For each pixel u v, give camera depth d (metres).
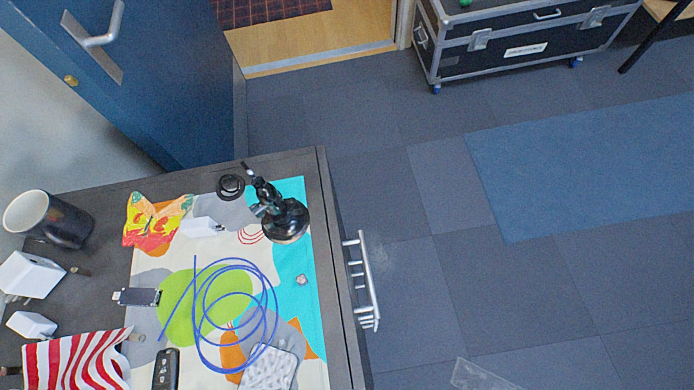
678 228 1.359
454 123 1.704
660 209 1.395
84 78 0.655
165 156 0.920
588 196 1.453
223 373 0.474
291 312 0.506
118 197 0.635
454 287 1.347
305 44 2.087
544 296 1.297
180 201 0.609
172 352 0.485
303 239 0.557
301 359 0.475
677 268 1.292
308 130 1.781
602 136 1.576
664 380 1.140
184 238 0.581
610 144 1.553
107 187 0.648
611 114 1.625
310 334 0.489
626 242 1.355
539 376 1.183
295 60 2.028
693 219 1.368
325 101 1.860
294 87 1.932
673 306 1.236
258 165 0.634
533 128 1.635
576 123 1.622
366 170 1.634
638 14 1.907
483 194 1.513
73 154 0.791
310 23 2.172
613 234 1.375
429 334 1.280
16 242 0.618
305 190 0.599
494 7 1.366
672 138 1.534
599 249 1.354
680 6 1.390
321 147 0.642
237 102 1.703
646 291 1.268
